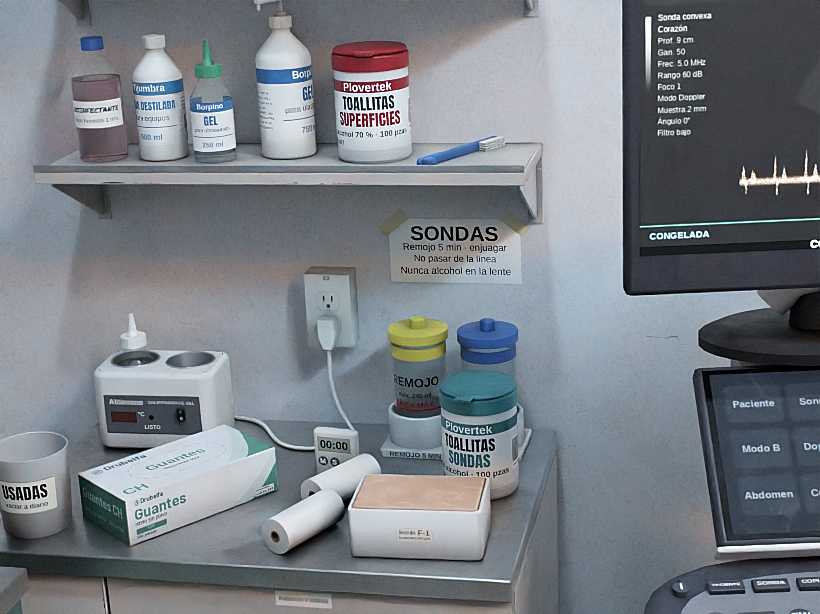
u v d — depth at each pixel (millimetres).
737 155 1484
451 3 2117
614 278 2191
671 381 2222
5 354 2444
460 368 2285
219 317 2343
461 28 2125
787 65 1457
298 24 2172
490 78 2138
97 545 1960
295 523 1906
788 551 1524
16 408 2471
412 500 1885
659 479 2274
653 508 2291
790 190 1495
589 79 2109
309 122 2110
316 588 1876
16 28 2264
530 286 2222
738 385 1615
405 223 2231
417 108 2174
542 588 2130
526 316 2238
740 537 1528
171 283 2342
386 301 2277
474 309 2251
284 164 2084
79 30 2244
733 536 1529
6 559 1960
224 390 2266
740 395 1609
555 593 2296
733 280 1524
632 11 1442
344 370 2327
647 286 1526
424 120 2177
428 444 2183
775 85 1463
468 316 2257
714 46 1452
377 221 2240
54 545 1966
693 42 1450
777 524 1533
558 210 2177
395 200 2224
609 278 2193
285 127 2094
